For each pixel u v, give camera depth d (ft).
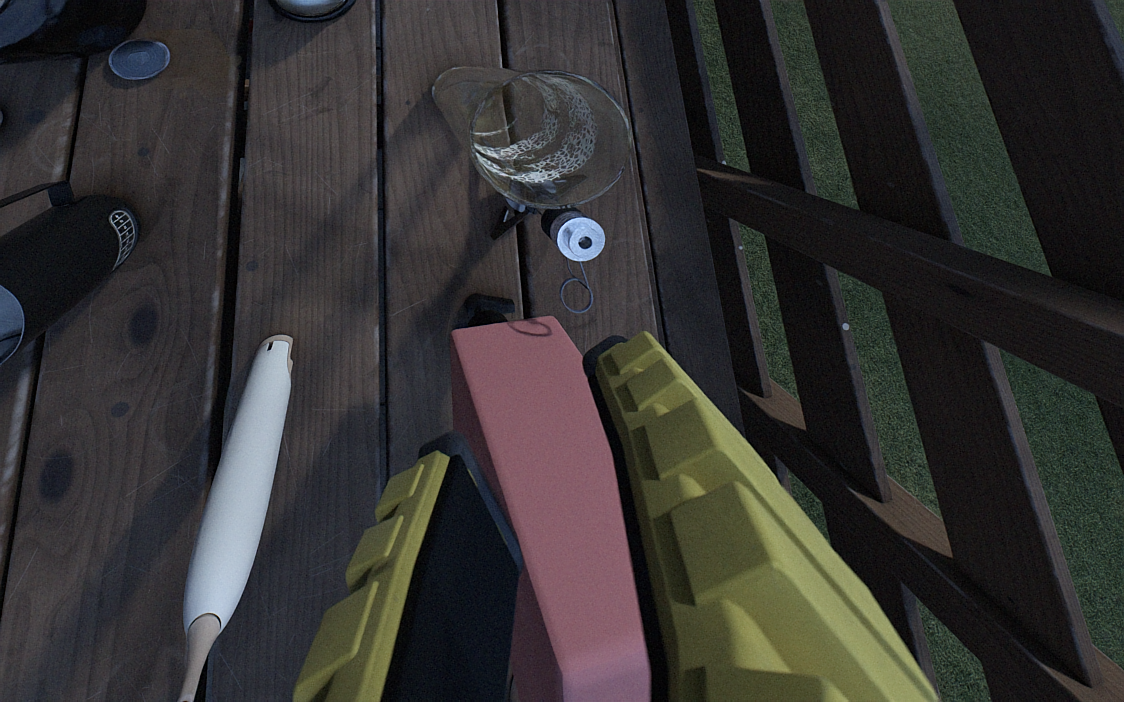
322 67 0.997
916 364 1.609
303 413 0.827
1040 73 1.315
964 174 4.086
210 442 0.808
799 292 2.036
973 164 4.133
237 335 0.841
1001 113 1.395
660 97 2.211
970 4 1.466
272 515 0.781
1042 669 1.271
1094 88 1.219
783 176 2.112
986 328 1.215
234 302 1.292
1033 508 1.331
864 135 1.774
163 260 0.850
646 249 2.002
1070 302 1.122
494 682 0.166
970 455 1.467
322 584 0.769
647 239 2.015
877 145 1.729
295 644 0.743
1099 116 1.211
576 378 0.630
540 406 0.584
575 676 0.342
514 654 0.431
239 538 0.510
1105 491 3.534
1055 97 1.287
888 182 1.693
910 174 1.626
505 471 0.498
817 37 1.955
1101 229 1.208
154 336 0.818
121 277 0.832
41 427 0.758
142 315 0.823
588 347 0.941
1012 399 1.403
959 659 3.042
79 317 0.806
